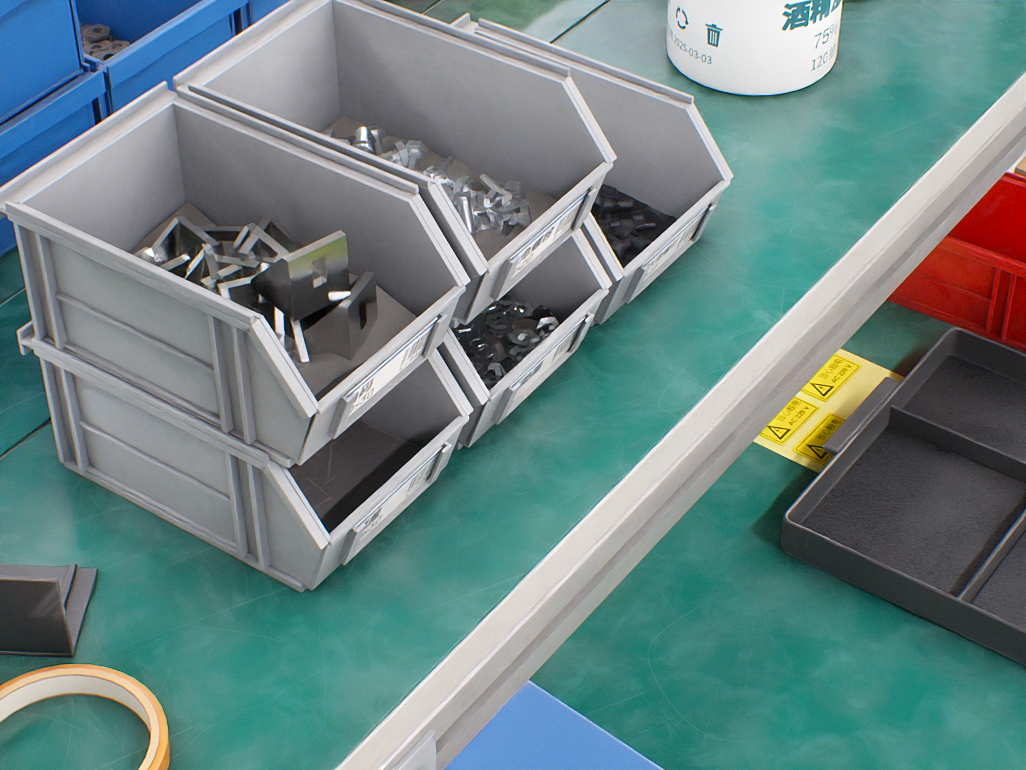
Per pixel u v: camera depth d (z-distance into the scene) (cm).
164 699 84.7
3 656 86.5
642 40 122.8
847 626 134.3
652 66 120.6
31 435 97.1
